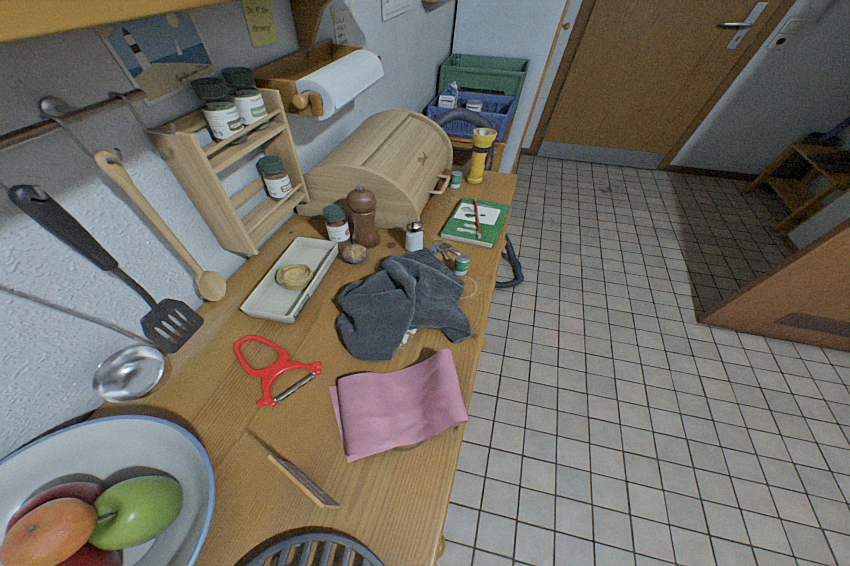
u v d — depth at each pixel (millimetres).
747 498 1104
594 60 2191
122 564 356
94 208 411
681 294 1743
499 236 776
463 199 857
